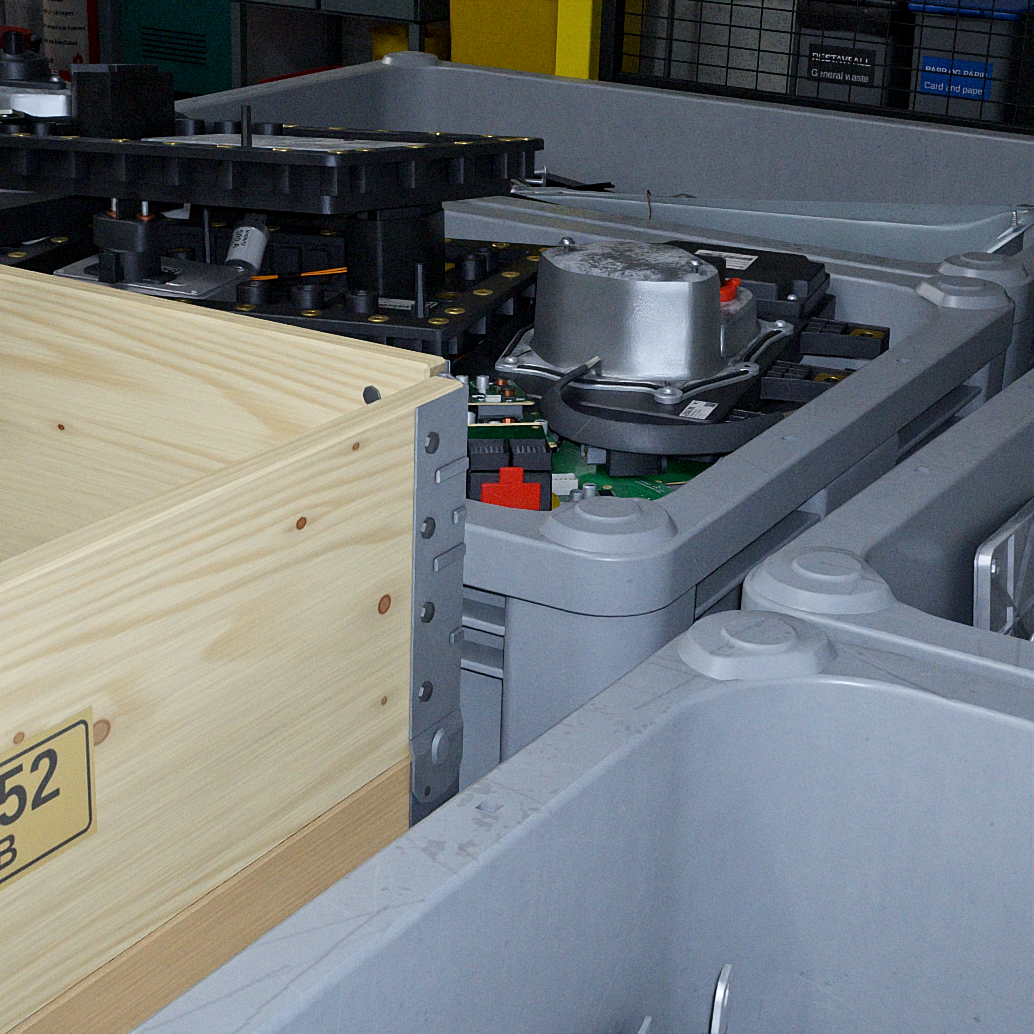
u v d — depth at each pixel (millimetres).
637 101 2887
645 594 1273
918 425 1734
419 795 1116
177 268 1883
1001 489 1514
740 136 2825
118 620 867
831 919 1155
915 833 1117
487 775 990
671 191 2900
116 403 1221
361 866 907
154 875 929
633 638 1285
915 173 2715
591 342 1685
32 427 1263
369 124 2993
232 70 6516
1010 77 5363
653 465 1535
